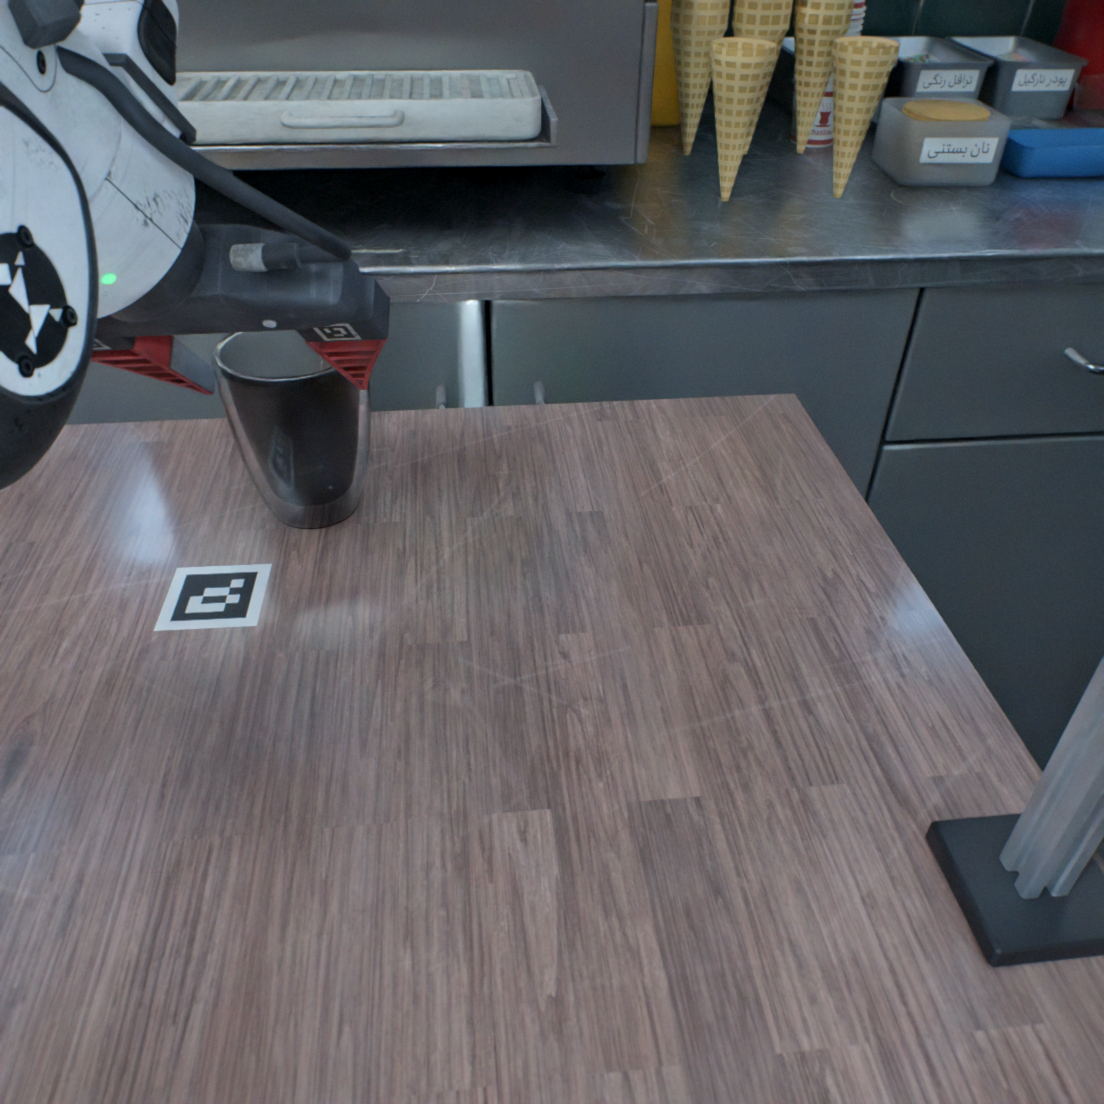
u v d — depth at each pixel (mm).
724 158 761
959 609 1034
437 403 778
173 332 413
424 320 762
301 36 737
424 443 651
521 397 814
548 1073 322
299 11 727
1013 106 1101
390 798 412
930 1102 316
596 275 743
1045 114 1111
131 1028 332
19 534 561
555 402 821
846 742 441
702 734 444
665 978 349
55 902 371
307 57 747
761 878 383
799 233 792
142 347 458
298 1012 338
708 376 821
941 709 459
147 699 457
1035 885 359
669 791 417
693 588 530
